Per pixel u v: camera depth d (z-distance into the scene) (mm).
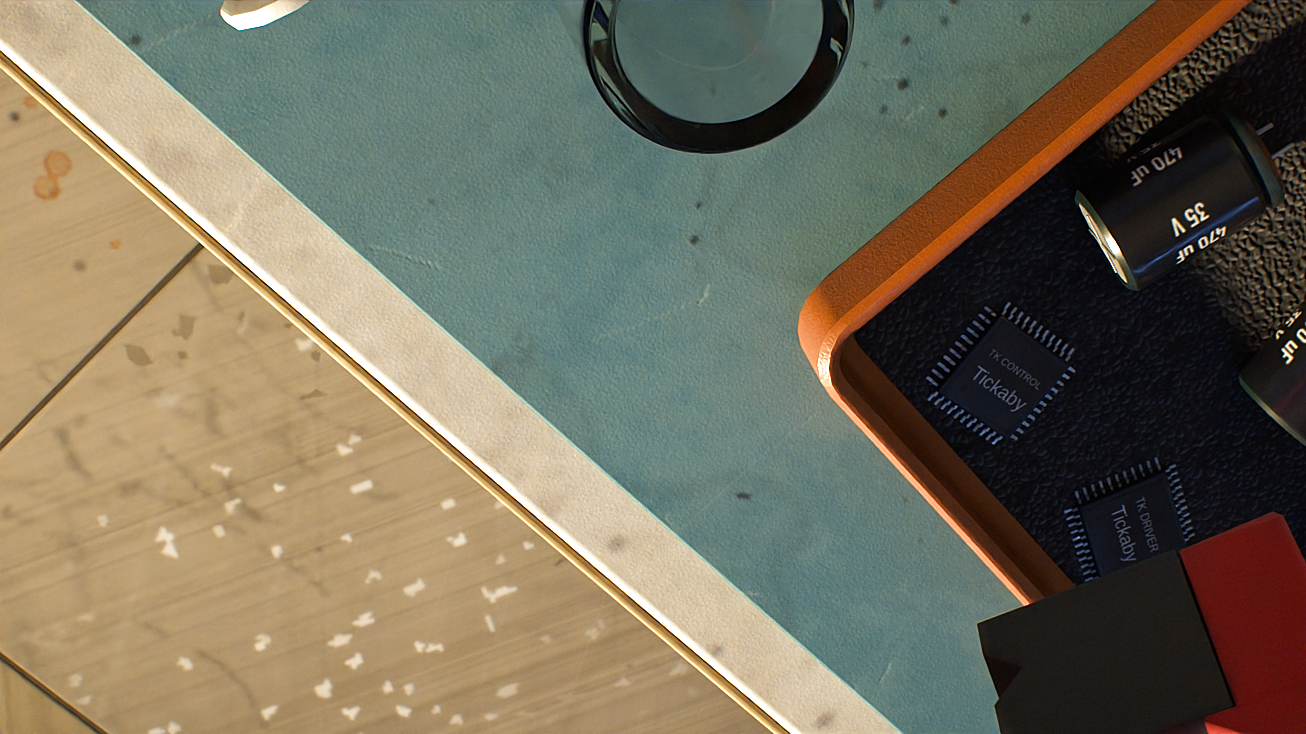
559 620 1310
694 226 365
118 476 1230
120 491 1233
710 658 398
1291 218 378
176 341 1207
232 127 346
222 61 342
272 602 1274
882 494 389
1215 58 365
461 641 1304
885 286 357
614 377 372
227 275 1197
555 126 355
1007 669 116
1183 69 364
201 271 1195
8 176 1158
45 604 1251
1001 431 381
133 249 1184
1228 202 357
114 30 337
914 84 362
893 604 398
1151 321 381
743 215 366
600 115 355
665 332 371
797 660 401
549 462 378
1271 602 111
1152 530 394
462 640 1304
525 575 1295
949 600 399
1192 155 357
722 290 370
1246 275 381
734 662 399
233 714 1297
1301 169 375
